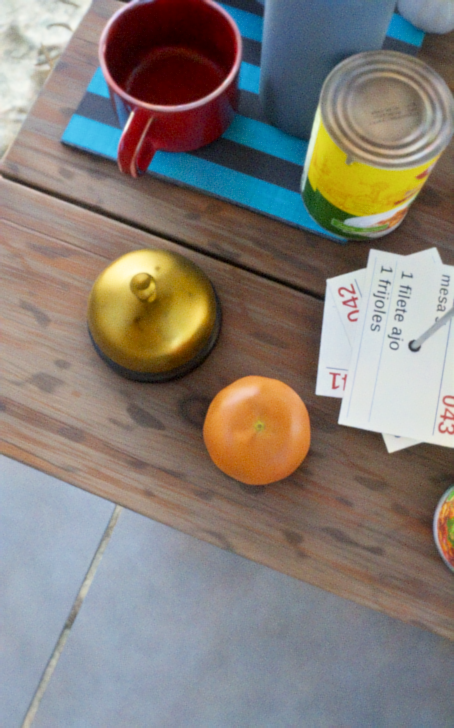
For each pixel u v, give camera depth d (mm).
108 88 432
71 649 1331
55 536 1376
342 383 426
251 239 469
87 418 442
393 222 448
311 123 456
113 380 448
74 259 464
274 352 452
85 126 481
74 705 1309
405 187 392
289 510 432
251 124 482
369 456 439
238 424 391
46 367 449
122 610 1348
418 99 377
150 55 481
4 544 1371
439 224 473
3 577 1358
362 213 423
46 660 1326
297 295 461
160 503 432
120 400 445
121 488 433
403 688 1322
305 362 451
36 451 438
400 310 434
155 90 479
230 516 431
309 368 450
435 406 422
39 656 1327
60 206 472
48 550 1370
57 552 1369
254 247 468
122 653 1331
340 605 1354
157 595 1355
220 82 480
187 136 448
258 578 1363
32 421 442
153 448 439
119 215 472
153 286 384
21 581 1357
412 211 475
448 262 467
